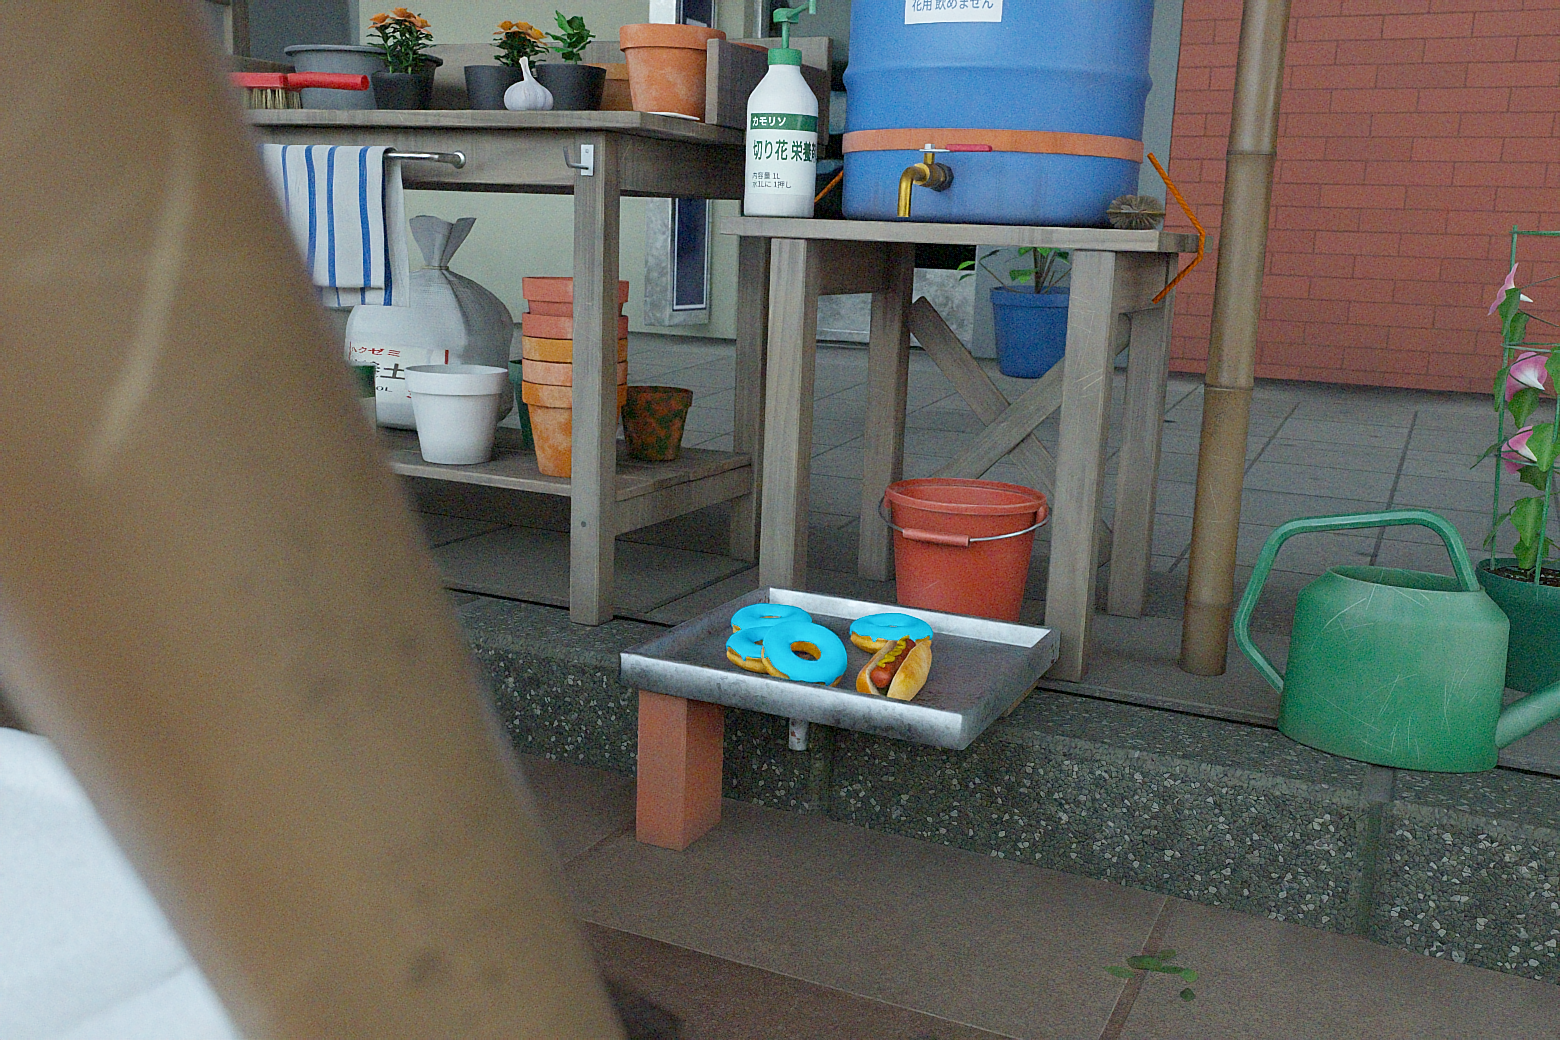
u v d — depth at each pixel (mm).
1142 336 2040
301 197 1970
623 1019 1269
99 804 162
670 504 2115
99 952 405
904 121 1785
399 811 170
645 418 2205
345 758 162
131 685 148
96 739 152
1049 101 1737
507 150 1901
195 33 133
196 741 153
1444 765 1527
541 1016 201
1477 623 1505
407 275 1946
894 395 2212
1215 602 1818
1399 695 1526
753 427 2335
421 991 183
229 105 137
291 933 171
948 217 1776
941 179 1740
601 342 1880
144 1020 367
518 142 1892
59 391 129
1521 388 1890
